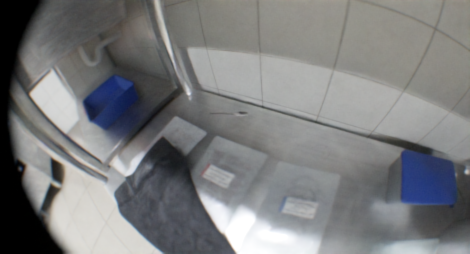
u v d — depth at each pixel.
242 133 0.462
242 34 0.385
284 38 0.352
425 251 0.117
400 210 0.251
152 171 0.311
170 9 0.379
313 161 0.393
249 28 0.363
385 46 0.258
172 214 0.257
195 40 0.459
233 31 0.386
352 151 0.408
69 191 0.272
